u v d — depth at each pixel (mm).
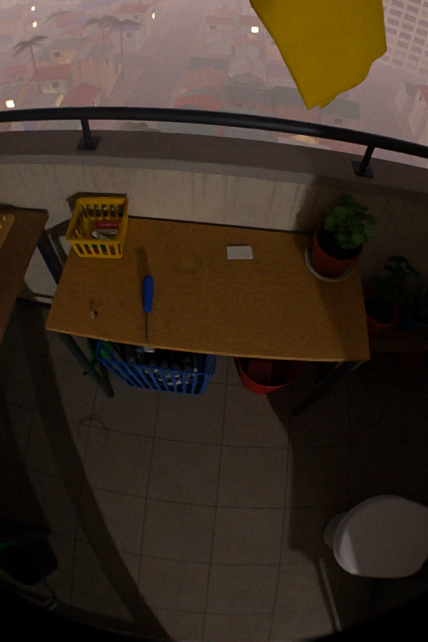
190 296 1029
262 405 1604
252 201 1108
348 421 1555
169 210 1167
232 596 998
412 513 916
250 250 1131
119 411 1540
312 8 327
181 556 1128
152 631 829
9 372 1581
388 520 912
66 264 1064
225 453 1455
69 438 1427
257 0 331
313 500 1315
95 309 983
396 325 1358
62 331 939
